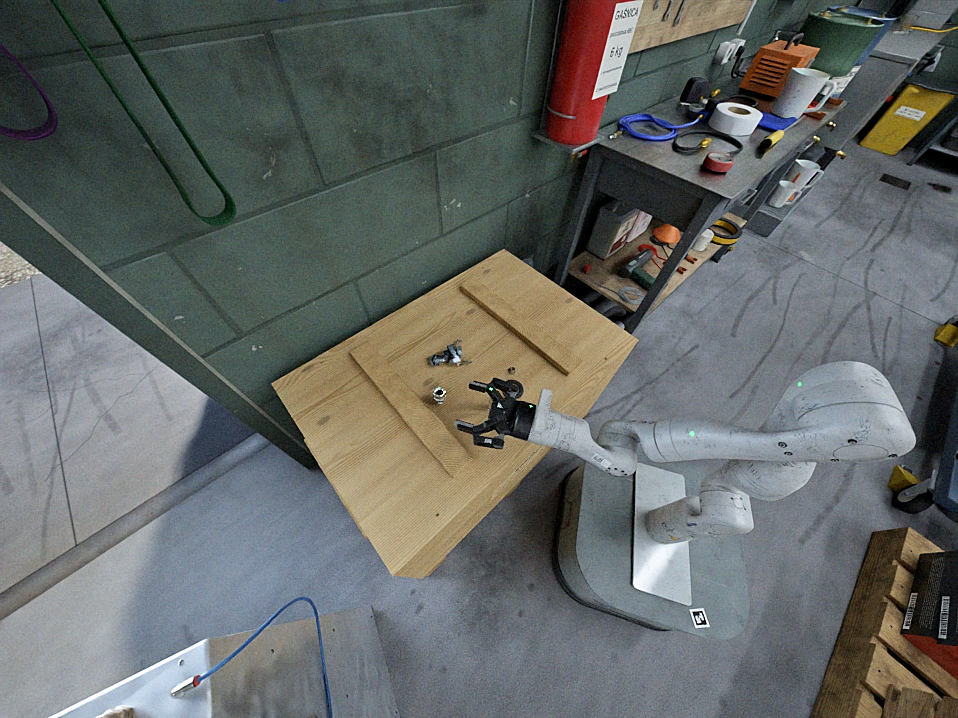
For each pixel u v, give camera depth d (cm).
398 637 102.2
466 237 108.4
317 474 130.5
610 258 165.6
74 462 130.7
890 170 298.5
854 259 218.7
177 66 44.4
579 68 78.6
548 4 75.8
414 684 96.0
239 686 40.8
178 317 64.3
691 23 114.9
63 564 110.3
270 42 49.2
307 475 130.2
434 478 71.5
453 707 93.4
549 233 144.5
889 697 86.0
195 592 107.4
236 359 78.9
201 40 44.5
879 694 87.3
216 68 47.1
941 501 111.3
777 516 124.7
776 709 94.0
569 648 101.5
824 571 114.4
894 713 84.0
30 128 39.4
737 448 45.0
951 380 162.9
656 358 167.0
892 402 35.2
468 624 104.5
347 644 77.2
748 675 98.3
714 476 68.7
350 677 71.9
